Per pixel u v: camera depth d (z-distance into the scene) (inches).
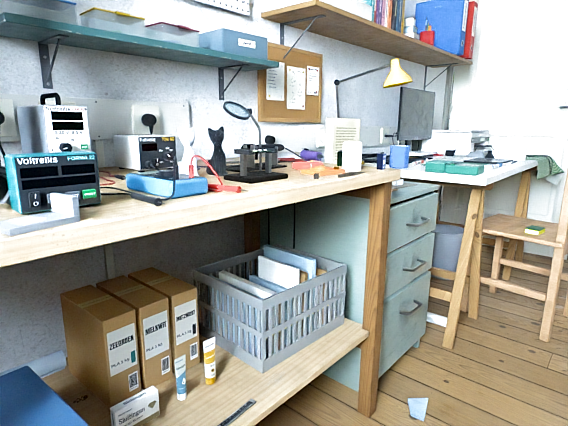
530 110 107.97
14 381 27.88
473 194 64.07
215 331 44.10
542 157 90.81
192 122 51.85
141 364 36.05
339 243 52.43
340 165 46.11
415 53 85.53
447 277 75.02
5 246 16.35
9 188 20.23
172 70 48.54
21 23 30.77
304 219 55.84
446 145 96.96
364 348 48.30
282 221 58.77
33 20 31.33
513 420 49.38
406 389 54.98
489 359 62.24
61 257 42.03
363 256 50.24
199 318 46.28
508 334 69.76
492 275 86.29
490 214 118.24
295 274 42.91
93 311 33.89
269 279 46.02
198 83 51.64
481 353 63.86
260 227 62.16
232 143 57.57
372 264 45.66
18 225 17.28
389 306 51.88
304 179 34.82
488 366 60.42
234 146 57.95
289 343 41.74
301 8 53.09
